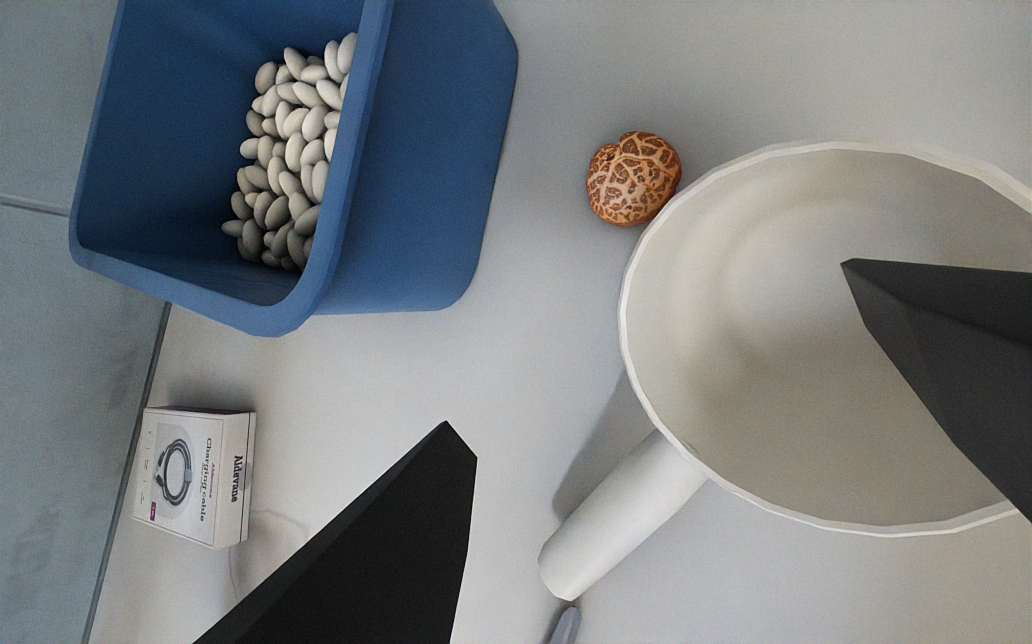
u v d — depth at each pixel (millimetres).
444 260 218
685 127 203
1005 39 151
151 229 312
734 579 172
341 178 148
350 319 302
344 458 288
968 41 156
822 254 157
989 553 138
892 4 168
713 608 174
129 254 271
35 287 357
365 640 53
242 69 343
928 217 127
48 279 362
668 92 209
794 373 167
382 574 57
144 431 383
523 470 222
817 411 153
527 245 238
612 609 193
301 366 322
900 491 113
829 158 116
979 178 83
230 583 333
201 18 313
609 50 227
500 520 226
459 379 249
